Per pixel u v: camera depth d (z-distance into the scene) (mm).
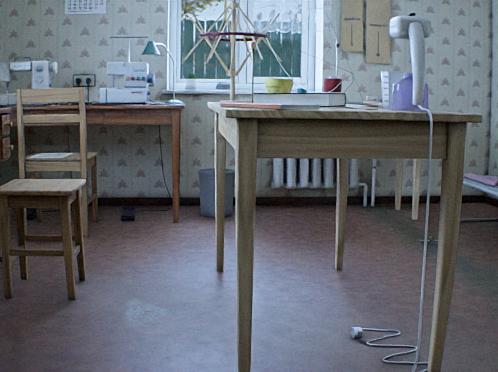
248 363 1605
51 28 4168
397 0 4396
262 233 3585
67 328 2039
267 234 3561
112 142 4340
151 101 4326
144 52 3920
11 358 1757
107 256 3008
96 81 4262
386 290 2526
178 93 4300
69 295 2333
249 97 4394
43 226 3647
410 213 4234
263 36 2626
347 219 4015
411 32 1570
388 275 2744
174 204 3818
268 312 2265
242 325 1585
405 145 1566
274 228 3724
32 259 2899
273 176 4437
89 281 2589
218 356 1861
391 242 3379
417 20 1583
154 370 1744
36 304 2263
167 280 2642
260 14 4269
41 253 2309
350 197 4569
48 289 2453
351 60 4430
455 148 1566
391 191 4613
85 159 3369
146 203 4417
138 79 3855
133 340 1965
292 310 2289
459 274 2742
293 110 1478
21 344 1871
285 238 3465
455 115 1522
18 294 2367
